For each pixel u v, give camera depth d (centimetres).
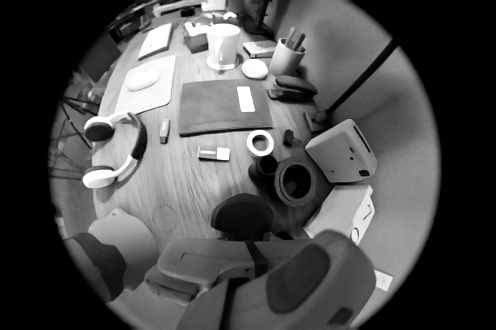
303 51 21.9
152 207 19.5
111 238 10.3
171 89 24.0
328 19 12.3
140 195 19.4
